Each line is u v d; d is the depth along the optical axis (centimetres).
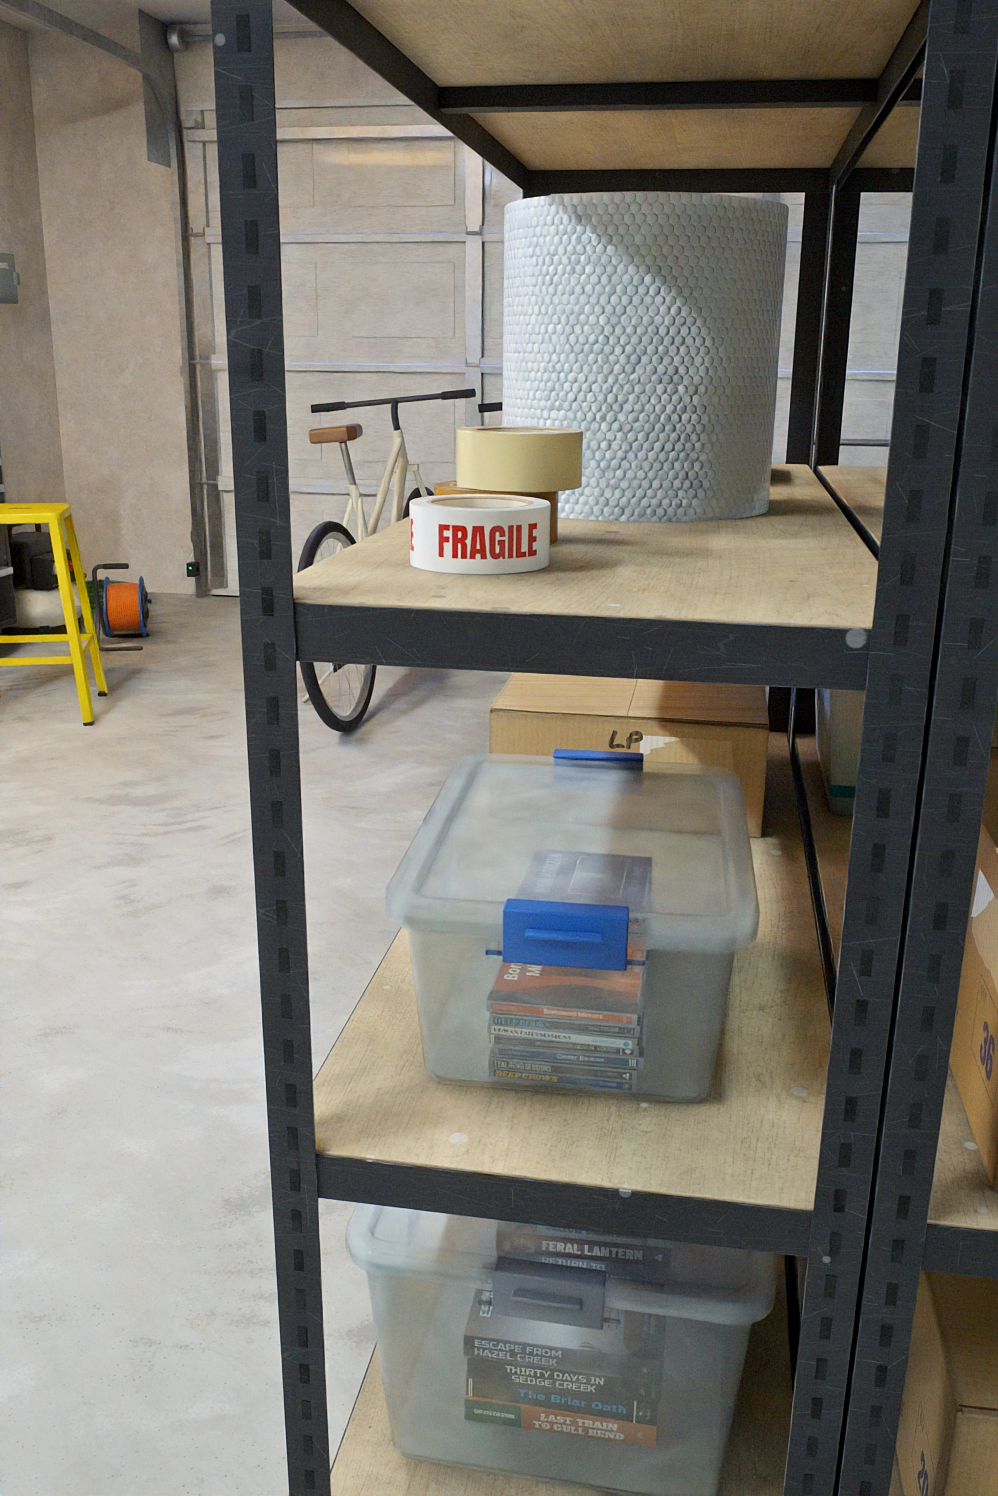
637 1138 97.9
